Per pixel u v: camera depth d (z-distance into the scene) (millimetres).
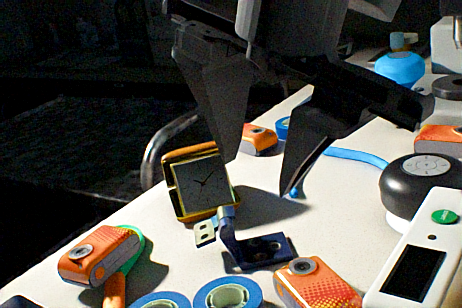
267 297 416
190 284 449
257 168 648
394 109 236
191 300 428
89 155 1212
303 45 242
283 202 557
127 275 476
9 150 1349
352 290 368
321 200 547
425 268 319
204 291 407
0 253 2313
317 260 407
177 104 1462
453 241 341
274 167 642
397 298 300
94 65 2204
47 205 2713
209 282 416
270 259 453
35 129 1489
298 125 247
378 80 240
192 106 1432
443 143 584
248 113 1306
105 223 578
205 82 283
